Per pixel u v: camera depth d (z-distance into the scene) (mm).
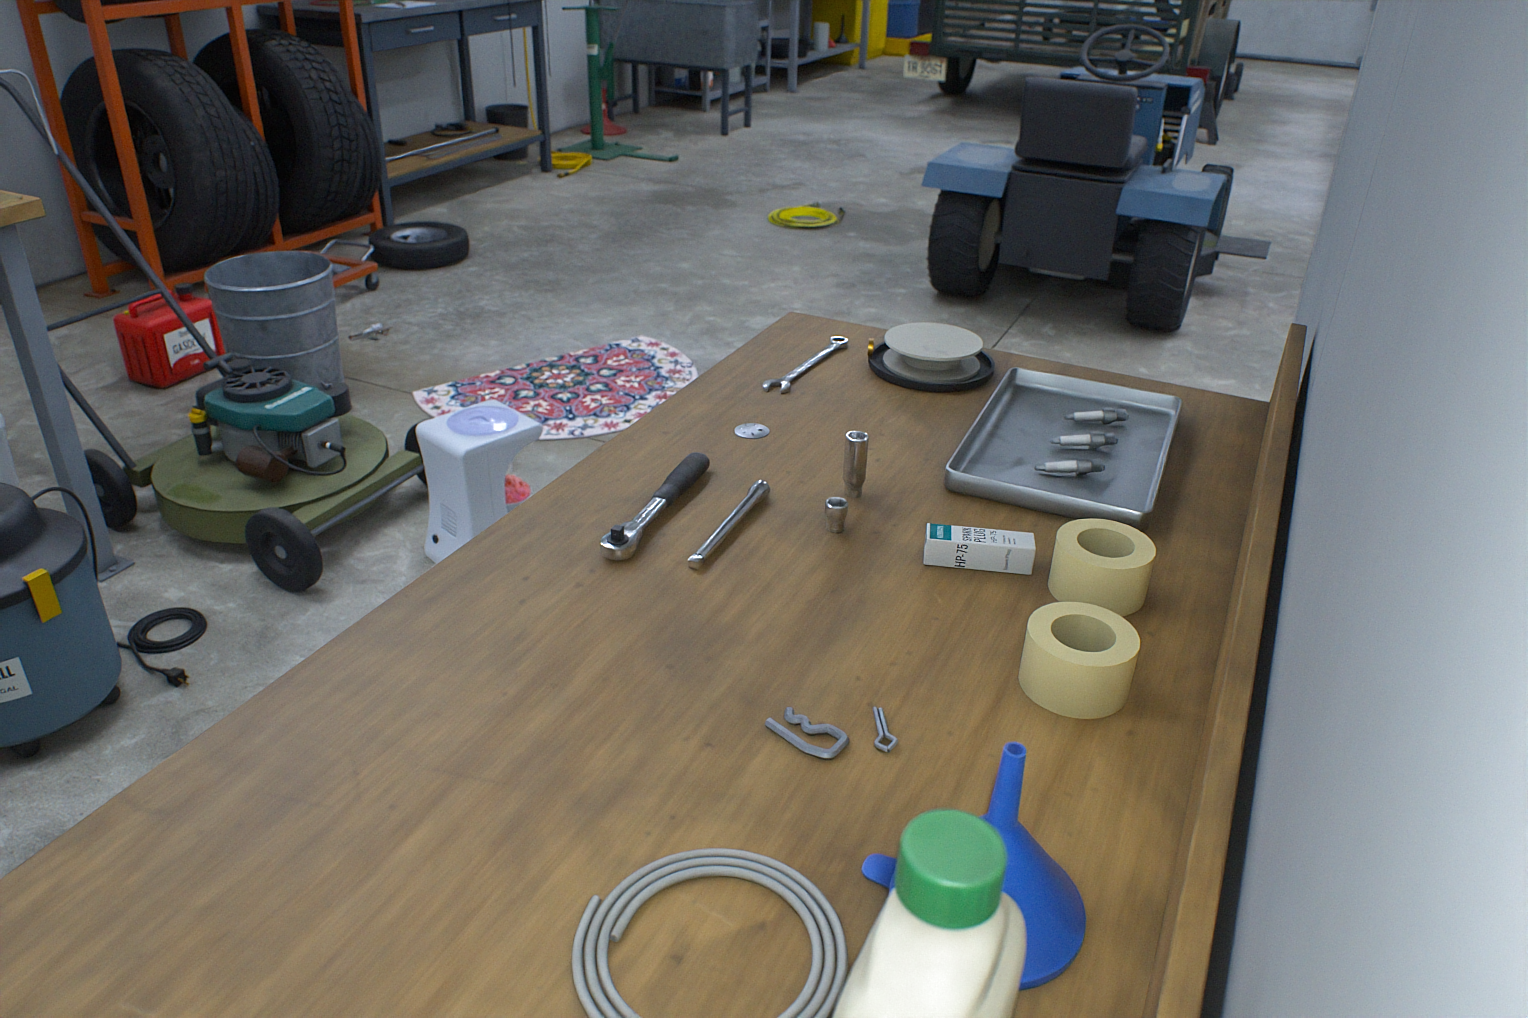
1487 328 312
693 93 7636
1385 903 258
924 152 6720
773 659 869
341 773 746
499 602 925
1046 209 3978
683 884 673
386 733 782
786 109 7829
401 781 742
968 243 4117
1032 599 951
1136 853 704
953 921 397
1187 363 3863
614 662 860
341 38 4697
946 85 8412
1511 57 385
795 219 5328
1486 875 192
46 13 3739
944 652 882
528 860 686
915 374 1346
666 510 1066
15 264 2199
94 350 3706
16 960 610
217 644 2334
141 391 3429
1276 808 507
